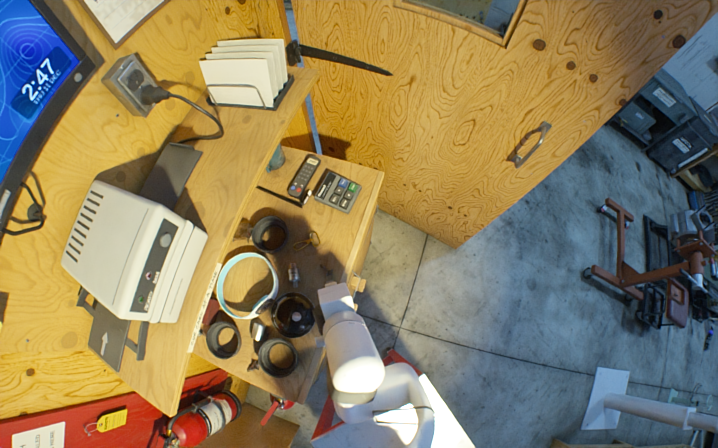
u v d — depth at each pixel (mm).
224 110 457
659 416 750
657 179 1801
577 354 1435
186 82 420
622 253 1432
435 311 1583
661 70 1151
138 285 256
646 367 1315
